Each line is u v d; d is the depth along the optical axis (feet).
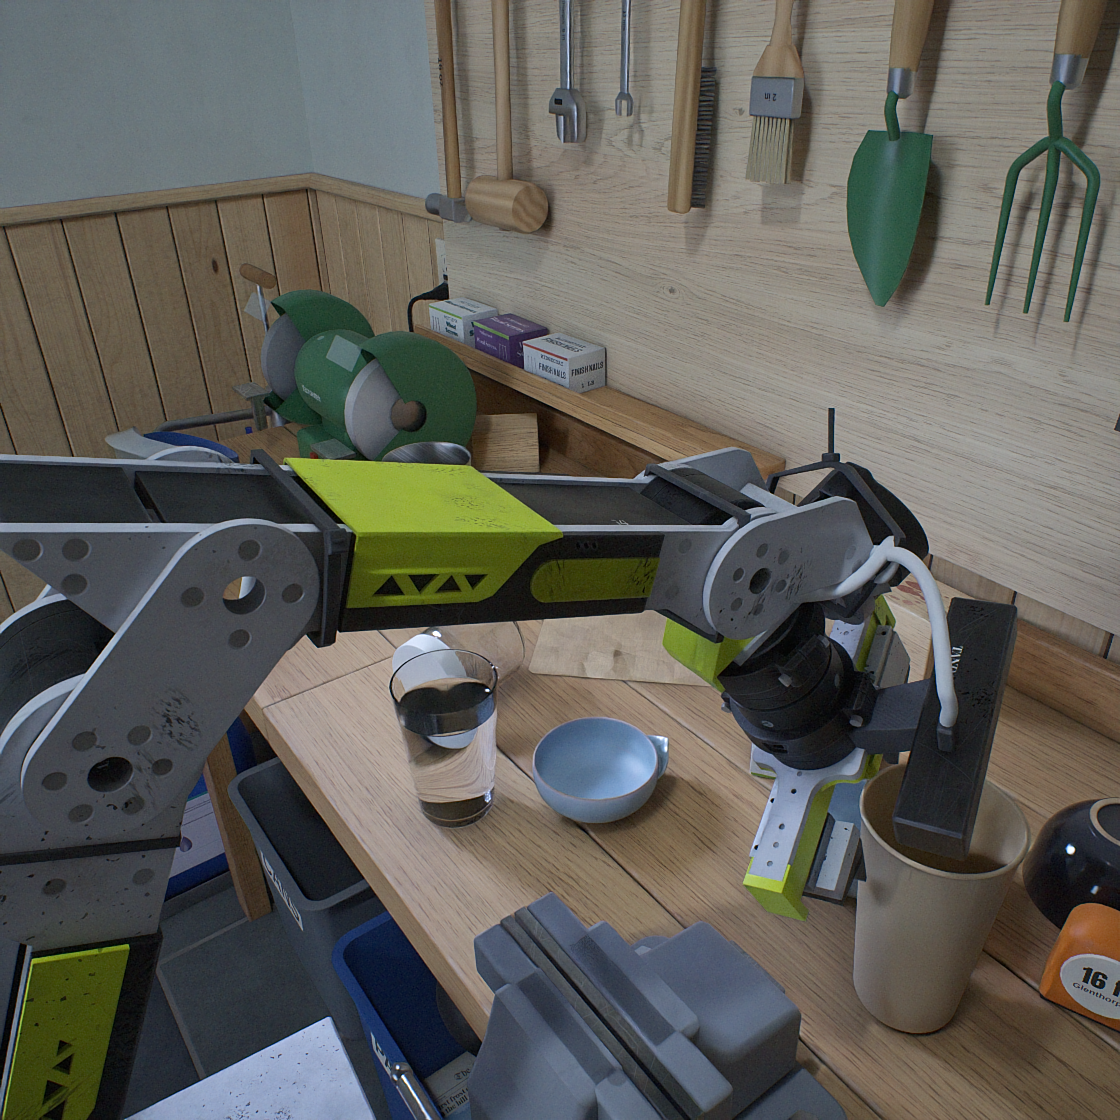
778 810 1.599
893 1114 1.787
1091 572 2.540
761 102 2.767
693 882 2.277
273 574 0.901
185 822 5.819
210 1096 1.896
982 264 2.521
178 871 5.927
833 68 2.698
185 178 5.694
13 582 5.968
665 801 2.514
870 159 2.581
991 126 2.390
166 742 0.912
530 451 4.304
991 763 2.605
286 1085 1.911
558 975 1.593
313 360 4.142
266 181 5.884
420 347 3.771
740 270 3.218
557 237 3.988
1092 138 2.210
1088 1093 1.811
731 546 1.229
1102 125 2.185
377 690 2.969
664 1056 1.464
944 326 2.667
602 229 3.736
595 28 3.422
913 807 1.365
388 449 3.864
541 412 4.557
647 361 3.763
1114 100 2.149
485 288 4.576
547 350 3.937
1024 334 2.487
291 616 0.929
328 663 3.102
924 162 2.459
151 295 5.800
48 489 0.881
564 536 1.077
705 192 3.156
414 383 3.818
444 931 2.175
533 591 1.081
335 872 5.859
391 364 3.725
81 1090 1.027
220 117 5.679
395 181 5.290
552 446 4.572
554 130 3.787
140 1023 1.039
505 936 1.664
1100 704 2.663
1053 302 2.400
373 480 1.090
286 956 5.635
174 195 5.607
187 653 0.887
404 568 0.973
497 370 4.246
